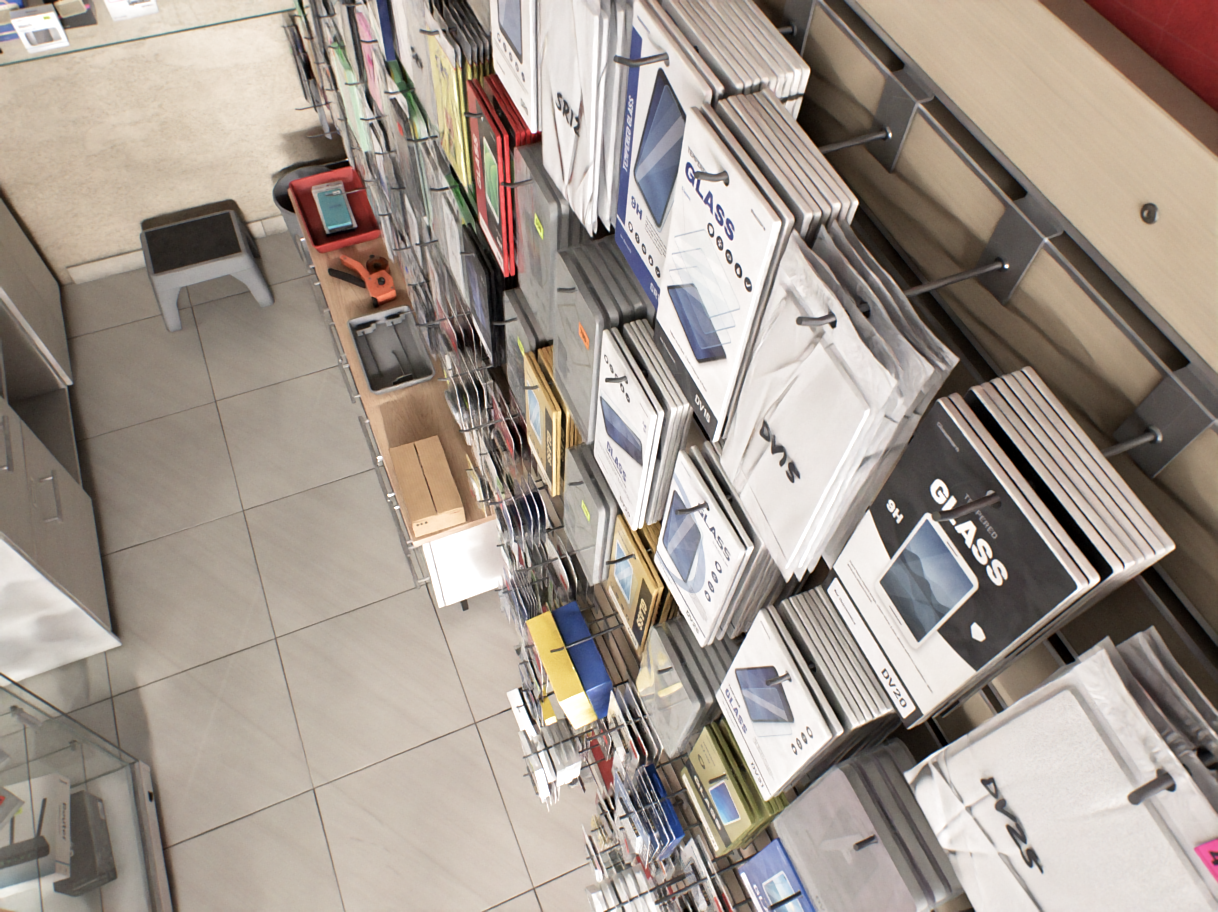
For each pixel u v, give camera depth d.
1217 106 0.325
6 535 2.032
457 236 1.204
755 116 0.453
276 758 2.431
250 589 2.687
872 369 0.379
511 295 1.069
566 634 1.139
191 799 2.367
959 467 0.365
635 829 1.036
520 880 2.298
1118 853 0.327
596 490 0.956
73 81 2.728
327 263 2.699
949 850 0.448
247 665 2.564
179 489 2.856
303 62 2.688
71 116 2.809
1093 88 0.347
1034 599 0.347
